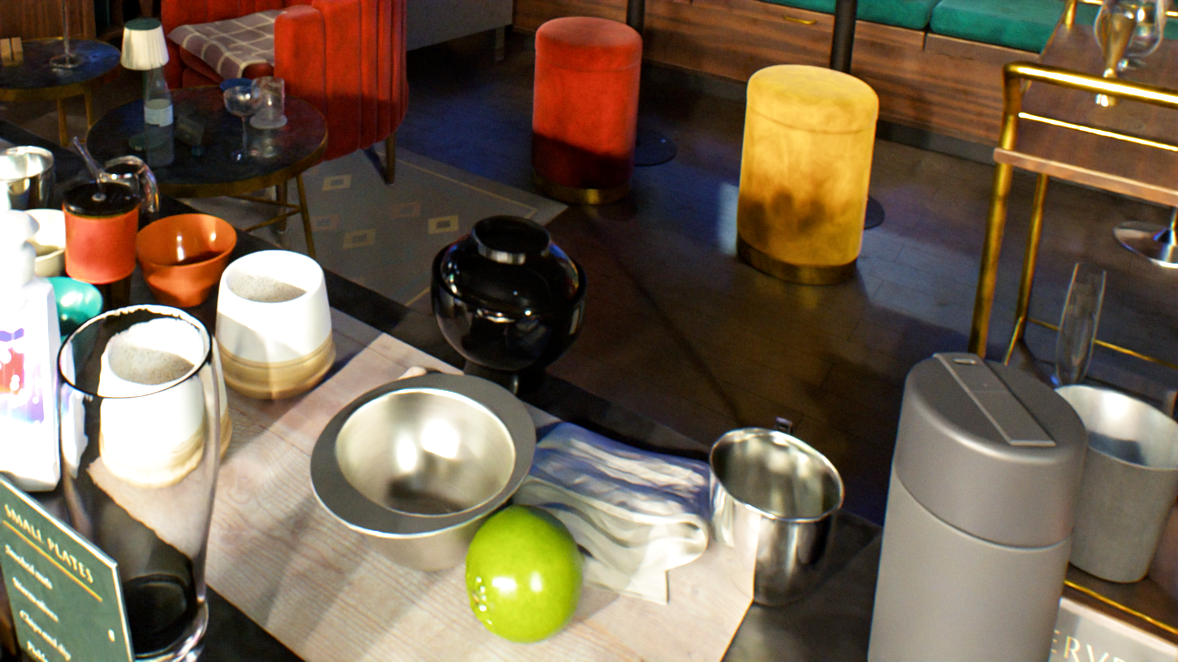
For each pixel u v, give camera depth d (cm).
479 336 76.4
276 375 78.8
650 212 320.4
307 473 71.9
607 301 273.8
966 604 50.1
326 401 79.1
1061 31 202.1
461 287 78.0
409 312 90.7
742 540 60.1
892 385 241.1
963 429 49.4
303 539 66.3
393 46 310.2
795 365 248.2
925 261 293.4
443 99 408.0
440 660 58.1
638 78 324.9
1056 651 56.0
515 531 58.3
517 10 459.0
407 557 61.5
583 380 242.6
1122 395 170.3
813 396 237.3
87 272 86.1
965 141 356.9
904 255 296.5
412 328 88.5
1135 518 157.5
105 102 404.0
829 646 59.2
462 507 67.9
